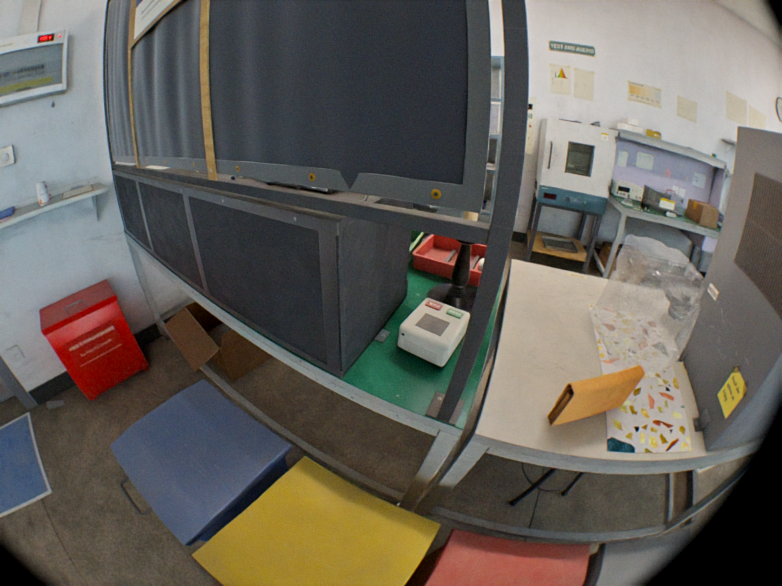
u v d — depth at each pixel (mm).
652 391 285
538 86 2181
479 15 217
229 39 417
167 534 435
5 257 669
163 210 758
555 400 375
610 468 210
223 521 353
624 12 1338
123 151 919
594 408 301
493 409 395
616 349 436
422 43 257
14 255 715
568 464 263
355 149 345
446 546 266
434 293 754
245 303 615
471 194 283
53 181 876
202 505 335
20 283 741
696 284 1380
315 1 306
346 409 1127
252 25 380
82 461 571
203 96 479
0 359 563
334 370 503
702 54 859
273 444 527
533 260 2349
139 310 1369
